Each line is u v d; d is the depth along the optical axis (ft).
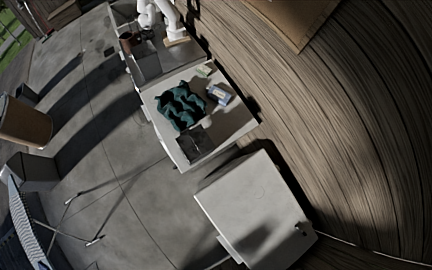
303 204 3.456
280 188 2.958
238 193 2.813
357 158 1.532
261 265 2.459
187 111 2.810
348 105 1.374
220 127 3.042
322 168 2.274
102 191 4.627
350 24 0.884
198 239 4.804
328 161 2.077
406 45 0.529
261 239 2.624
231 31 2.451
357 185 1.670
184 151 2.114
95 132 5.133
